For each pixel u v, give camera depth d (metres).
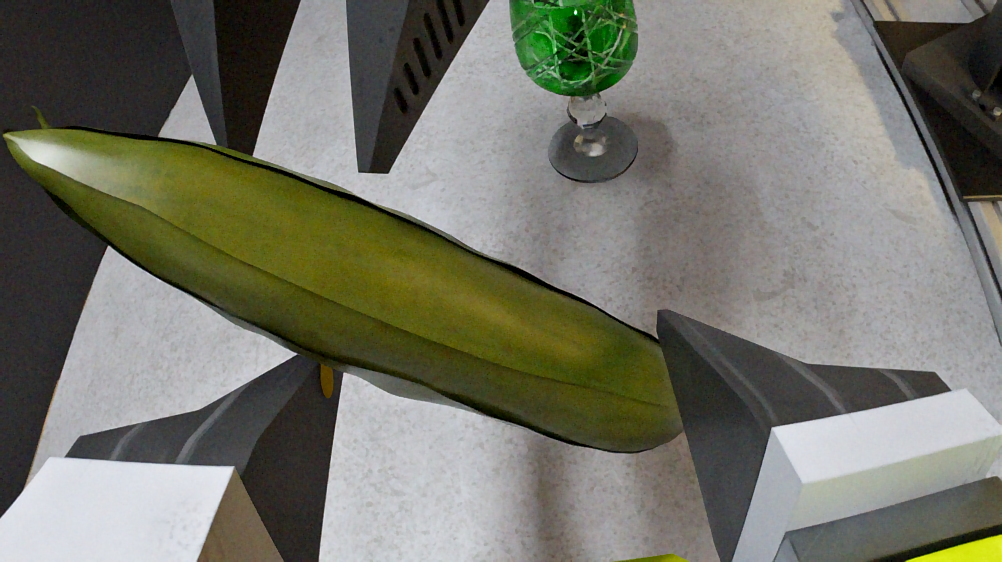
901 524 0.067
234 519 0.072
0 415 0.367
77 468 0.073
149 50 0.557
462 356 0.109
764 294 0.342
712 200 0.384
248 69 0.111
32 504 0.066
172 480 0.072
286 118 0.532
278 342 0.104
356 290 0.096
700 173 0.398
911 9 0.448
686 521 0.286
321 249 0.094
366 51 0.090
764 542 0.077
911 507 0.069
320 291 0.093
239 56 0.108
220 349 0.407
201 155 0.088
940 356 0.294
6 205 0.385
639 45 0.480
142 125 0.555
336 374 0.129
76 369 0.432
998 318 0.287
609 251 0.381
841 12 0.460
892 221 0.346
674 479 0.299
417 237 0.108
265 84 0.116
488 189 0.429
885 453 0.067
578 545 0.292
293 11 0.119
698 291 0.353
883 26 0.392
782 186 0.378
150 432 0.086
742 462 0.086
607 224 0.392
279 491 0.089
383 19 0.086
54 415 0.411
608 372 0.129
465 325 0.108
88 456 0.079
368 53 0.090
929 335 0.302
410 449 0.339
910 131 0.379
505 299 0.115
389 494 0.327
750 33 0.464
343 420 0.358
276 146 0.513
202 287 0.090
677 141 0.417
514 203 0.418
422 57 0.096
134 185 0.080
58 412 0.412
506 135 0.454
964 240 0.326
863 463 0.066
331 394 0.123
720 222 0.374
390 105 0.094
